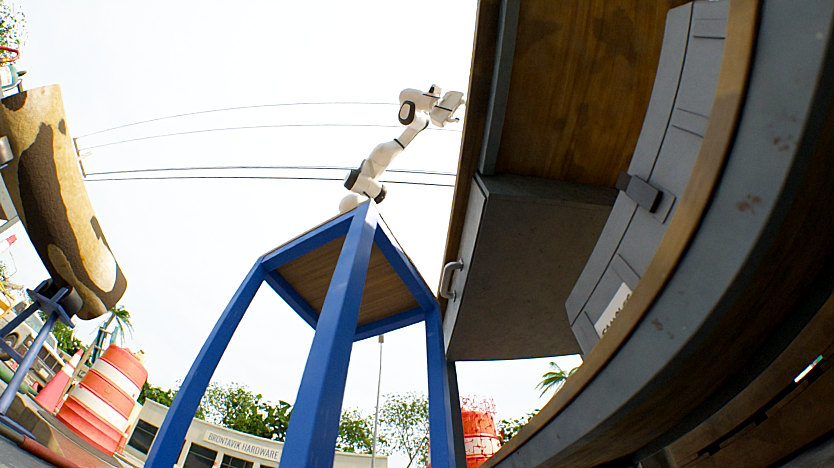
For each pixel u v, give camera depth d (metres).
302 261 0.718
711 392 0.341
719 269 0.100
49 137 0.382
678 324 0.126
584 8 0.456
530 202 0.573
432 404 0.528
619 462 0.548
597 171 0.676
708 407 0.359
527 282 0.695
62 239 0.482
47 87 0.331
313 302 0.800
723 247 0.099
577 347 0.875
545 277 0.687
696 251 0.119
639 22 0.449
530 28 0.498
